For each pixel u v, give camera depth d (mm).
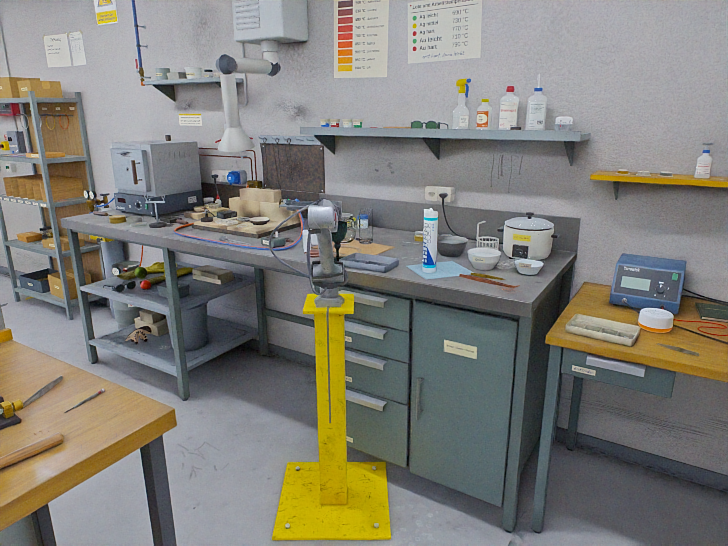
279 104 2839
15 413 1017
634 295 1890
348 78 2580
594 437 2364
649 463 2260
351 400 2112
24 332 3693
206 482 2196
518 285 1766
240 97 2970
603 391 2297
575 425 2341
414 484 2178
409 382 2046
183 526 1964
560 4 2021
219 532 1936
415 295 1856
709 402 2086
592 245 2173
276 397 2842
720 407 2070
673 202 1984
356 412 2160
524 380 1742
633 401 2240
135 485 2180
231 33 2893
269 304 3252
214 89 3058
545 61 2097
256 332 3274
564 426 2431
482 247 2207
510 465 1849
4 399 1067
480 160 2334
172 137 3345
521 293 1722
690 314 1861
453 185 2429
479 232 2410
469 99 2293
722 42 1793
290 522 1963
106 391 1095
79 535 1925
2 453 898
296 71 2730
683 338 1668
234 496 2115
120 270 3507
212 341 3150
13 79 3669
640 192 2034
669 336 1683
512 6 2112
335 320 1830
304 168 2848
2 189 4663
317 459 2336
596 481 2190
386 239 2444
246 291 3332
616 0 1923
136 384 2984
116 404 1046
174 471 2264
